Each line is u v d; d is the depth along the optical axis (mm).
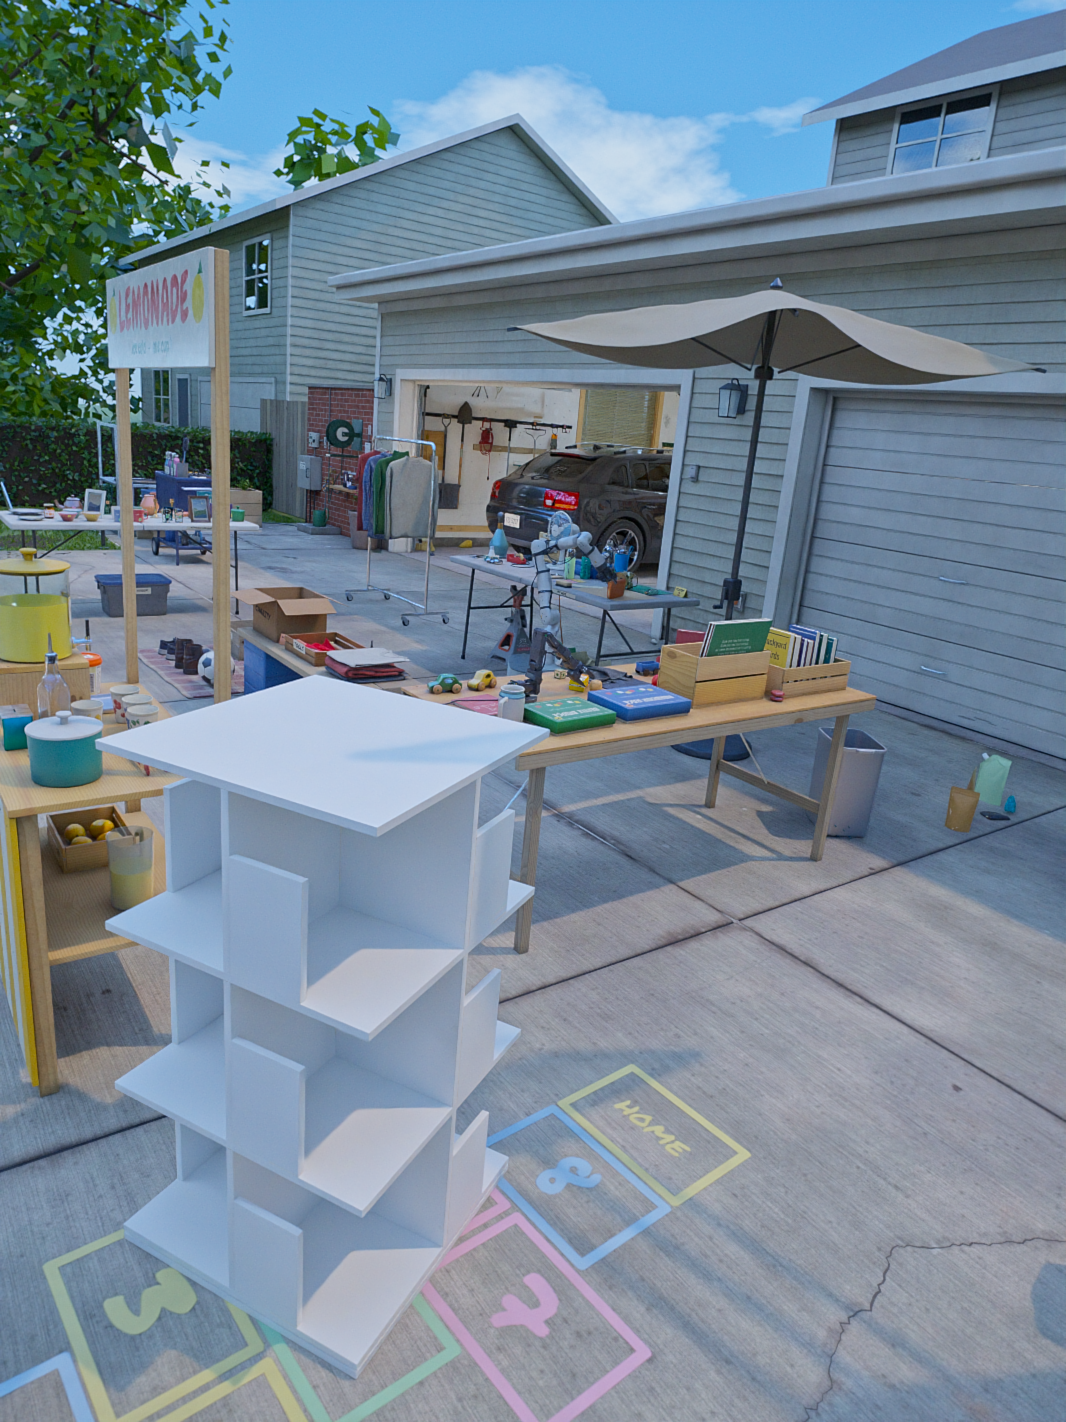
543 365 9112
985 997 3060
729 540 7401
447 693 3321
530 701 3272
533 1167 2192
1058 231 5185
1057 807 4880
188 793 1797
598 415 13913
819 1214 2124
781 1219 2101
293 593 5447
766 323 5096
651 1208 2102
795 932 3376
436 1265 1898
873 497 6578
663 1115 2399
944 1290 1950
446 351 10492
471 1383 1677
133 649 2954
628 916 3388
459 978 1728
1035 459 5650
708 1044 2701
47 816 2796
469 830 1643
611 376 8277
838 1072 2625
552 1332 1788
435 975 1622
